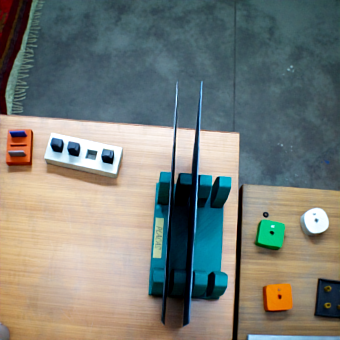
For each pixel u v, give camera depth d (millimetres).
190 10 2013
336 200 860
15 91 1863
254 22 2014
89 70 1905
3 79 1868
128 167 804
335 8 2066
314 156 1853
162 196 741
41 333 719
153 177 801
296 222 844
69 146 756
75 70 1902
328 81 1953
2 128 811
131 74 1910
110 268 755
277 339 772
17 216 770
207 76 1926
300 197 858
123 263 758
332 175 1835
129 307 739
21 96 1858
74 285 744
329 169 1842
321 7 2062
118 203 786
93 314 733
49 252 756
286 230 839
